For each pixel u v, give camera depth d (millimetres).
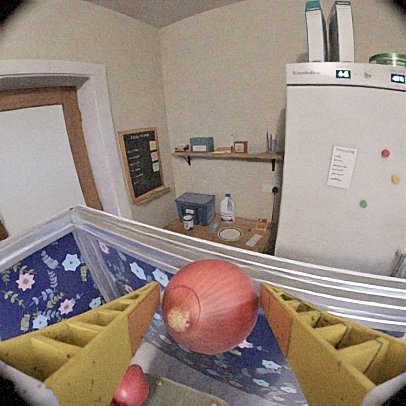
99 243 440
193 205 1507
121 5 882
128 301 85
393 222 568
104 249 438
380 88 459
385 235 599
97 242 444
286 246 838
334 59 594
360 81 470
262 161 1409
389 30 655
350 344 52
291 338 67
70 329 54
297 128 632
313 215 725
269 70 1121
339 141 578
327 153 614
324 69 510
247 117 1328
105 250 437
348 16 451
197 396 254
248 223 1533
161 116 1585
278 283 181
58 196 1104
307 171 674
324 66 506
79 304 436
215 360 424
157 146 1577
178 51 1339
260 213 1588
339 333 53
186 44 1286
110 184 1241
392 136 479
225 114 1395
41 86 848
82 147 1195
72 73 832
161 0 912
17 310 285
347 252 704
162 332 499
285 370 306
